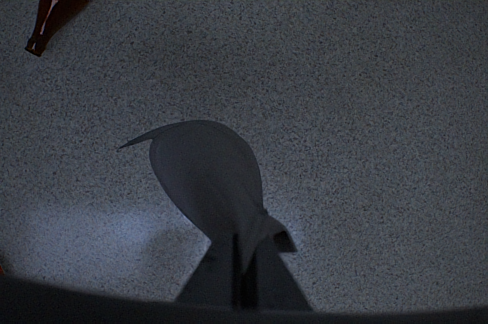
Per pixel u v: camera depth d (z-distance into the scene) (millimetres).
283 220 530
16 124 480
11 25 470
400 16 537
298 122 526
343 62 529
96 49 489
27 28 474
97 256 502
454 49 551
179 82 505
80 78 488
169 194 233
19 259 488
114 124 497
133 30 493
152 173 506
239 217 105
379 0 532
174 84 504
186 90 506
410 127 546
